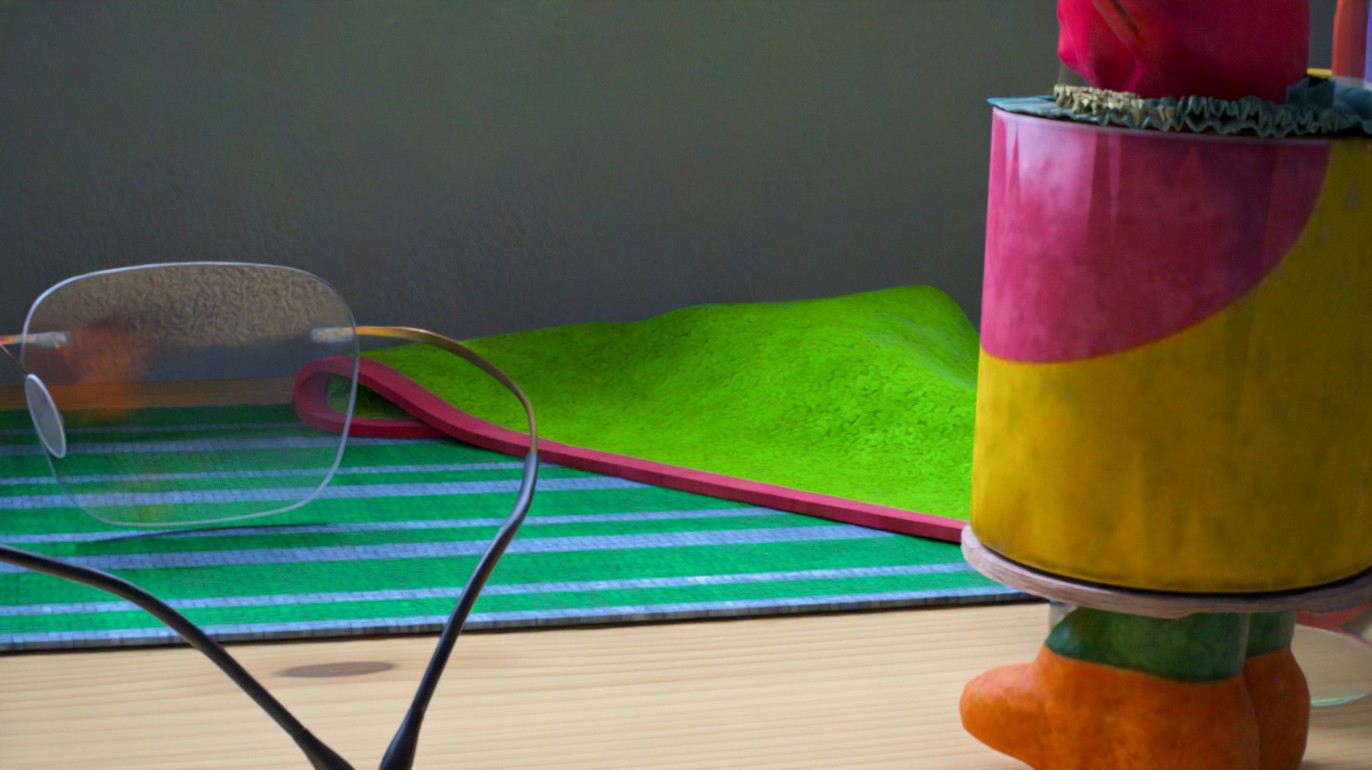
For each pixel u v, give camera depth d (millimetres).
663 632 363
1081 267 278
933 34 622
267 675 335
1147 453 276
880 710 330
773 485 440
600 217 598
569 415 485
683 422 482
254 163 564
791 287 620
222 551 391
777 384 481
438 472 451
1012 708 300
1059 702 297
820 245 621
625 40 592
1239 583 277
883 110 621
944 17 622
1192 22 275
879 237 627
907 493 437
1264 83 281
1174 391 274
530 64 584
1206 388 274
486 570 303
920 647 360
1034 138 282
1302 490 277
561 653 351
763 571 392
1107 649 294
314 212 572
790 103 611
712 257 611
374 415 487
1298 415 275
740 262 614
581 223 597
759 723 323
